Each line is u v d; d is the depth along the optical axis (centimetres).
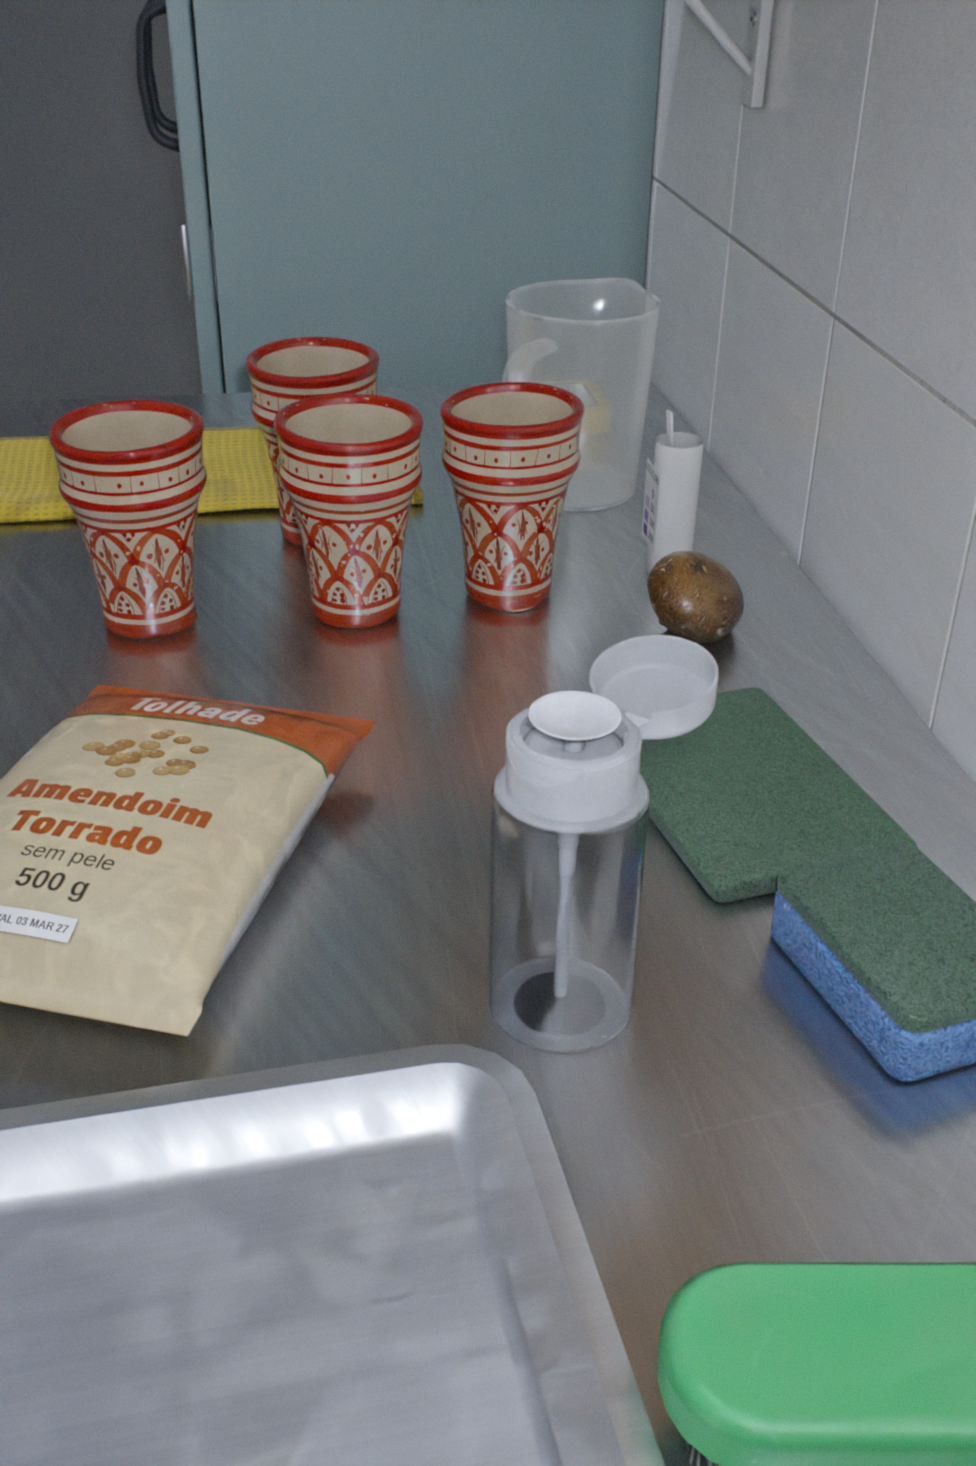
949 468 70.1
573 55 111.8
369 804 66.3
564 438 77.5
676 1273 44.6
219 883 55.3
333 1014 54.4
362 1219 46.0
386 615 81.3
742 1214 46.6
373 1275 44.2
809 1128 49.8
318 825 64.9
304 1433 39.8
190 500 76.0
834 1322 38.0
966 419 68.2
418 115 112.3
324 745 64.6
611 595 85.3
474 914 59.6
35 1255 44.7
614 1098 50.9
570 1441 39.0
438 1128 49.1
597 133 115.1
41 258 280.7
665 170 113.9
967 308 67.1
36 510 93.5
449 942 58.0
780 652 79.5
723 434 104.2
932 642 73.2
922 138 70.4
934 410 71.2
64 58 262.7
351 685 75.8
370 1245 45.1
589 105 113.9
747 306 97.1
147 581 77.5
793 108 86.6
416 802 66.5
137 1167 47.1
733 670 77.6
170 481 74.3
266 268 116.6
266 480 98.6
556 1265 42.4
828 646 80.1
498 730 72.1
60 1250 44.8
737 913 59.8
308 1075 48.6
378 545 78.2
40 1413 40.2
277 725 64.8
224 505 94.8
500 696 75.0
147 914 53.4
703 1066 52.3
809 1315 38.1
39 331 288.0
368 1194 46.9
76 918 53.2
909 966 52.2
